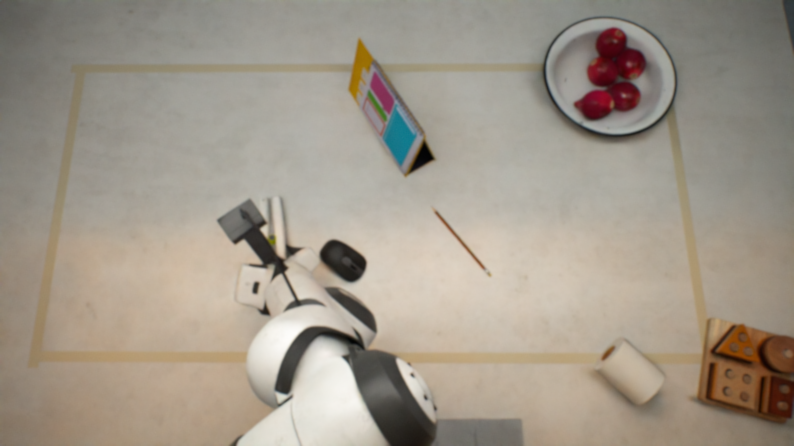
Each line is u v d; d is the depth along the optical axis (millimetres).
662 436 1090
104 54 1295
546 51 1303
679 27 1322
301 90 1274
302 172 1224
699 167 1232
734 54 1304
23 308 1145
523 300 1155
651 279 1168
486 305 1152
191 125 1251
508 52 1302
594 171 1228
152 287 1158
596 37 1274
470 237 1189
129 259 1173
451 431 1076
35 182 1215
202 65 1289
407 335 1136
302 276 916
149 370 1116
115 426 1088
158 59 1292
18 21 1316
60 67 1286
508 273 1170
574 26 1242
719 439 1089
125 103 1264
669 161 1235
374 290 1159
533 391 1110
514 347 1131
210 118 1255
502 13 1329
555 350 1130
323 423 493
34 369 1115
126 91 1271
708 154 1240
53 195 1207
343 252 1140
